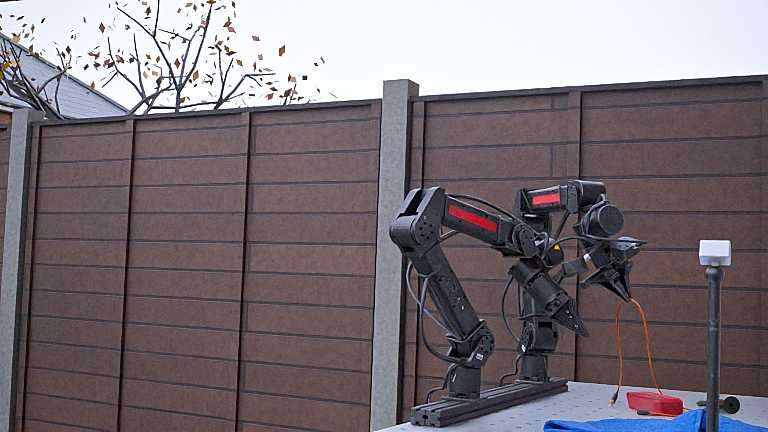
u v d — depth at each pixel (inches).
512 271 74.15
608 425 63.63
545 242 74.82
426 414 64.55
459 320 69.42
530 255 72.96
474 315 70.20
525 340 83.63
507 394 75.43
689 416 60.52
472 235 72.03
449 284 68.99
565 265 72.75
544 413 73.05
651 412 73.79
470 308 70.01
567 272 72.60
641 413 73.78
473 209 70.54
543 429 62.40
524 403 78.84
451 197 69.70
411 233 67.04
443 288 68.67
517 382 84.02
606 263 76.52
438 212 67.88
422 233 67.00
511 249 72.65
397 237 68.44
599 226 74.17
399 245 68.85
